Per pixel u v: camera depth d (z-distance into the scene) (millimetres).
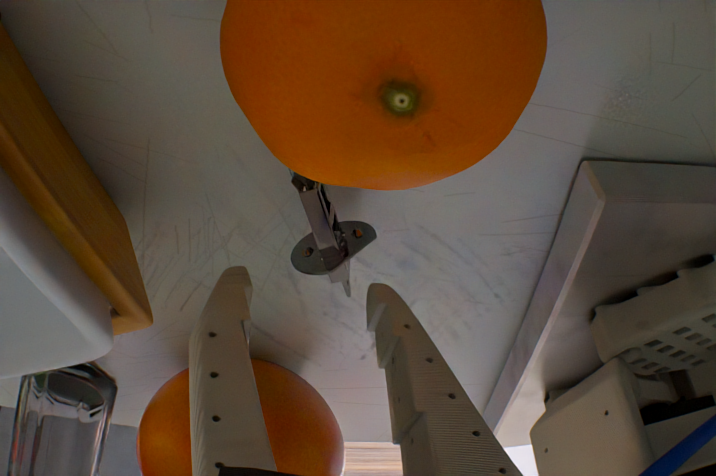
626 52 130
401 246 178
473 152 93
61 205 108
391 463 2828
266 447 99
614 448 141
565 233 167
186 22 119
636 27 124
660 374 206
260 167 152
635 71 134
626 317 169
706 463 151
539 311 191
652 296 168
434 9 72
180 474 170
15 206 99
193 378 107
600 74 135
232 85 90
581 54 131
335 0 72
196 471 93
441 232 175
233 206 161
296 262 154
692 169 154
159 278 181
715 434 135
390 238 175
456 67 78
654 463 124
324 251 150
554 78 136
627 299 176
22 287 134
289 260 179
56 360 127
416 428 116
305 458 178
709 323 161
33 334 129
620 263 162
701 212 148
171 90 131
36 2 108
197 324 117
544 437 166
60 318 128
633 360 172
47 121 118
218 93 134
